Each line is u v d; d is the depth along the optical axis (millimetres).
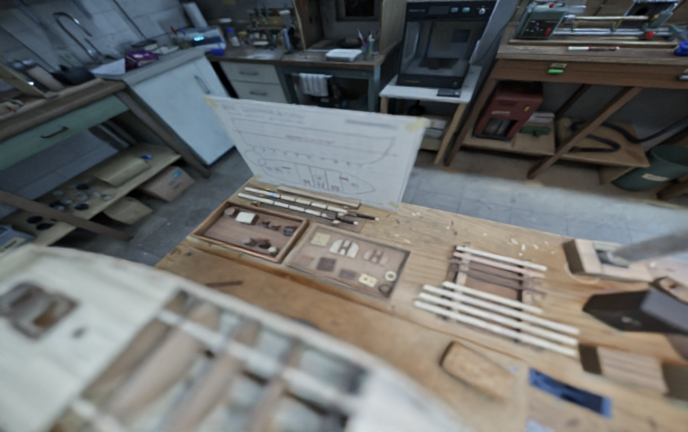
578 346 366
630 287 418
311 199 610
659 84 920
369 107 1480
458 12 1004
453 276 446
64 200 1312
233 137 515
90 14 1317
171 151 1619
